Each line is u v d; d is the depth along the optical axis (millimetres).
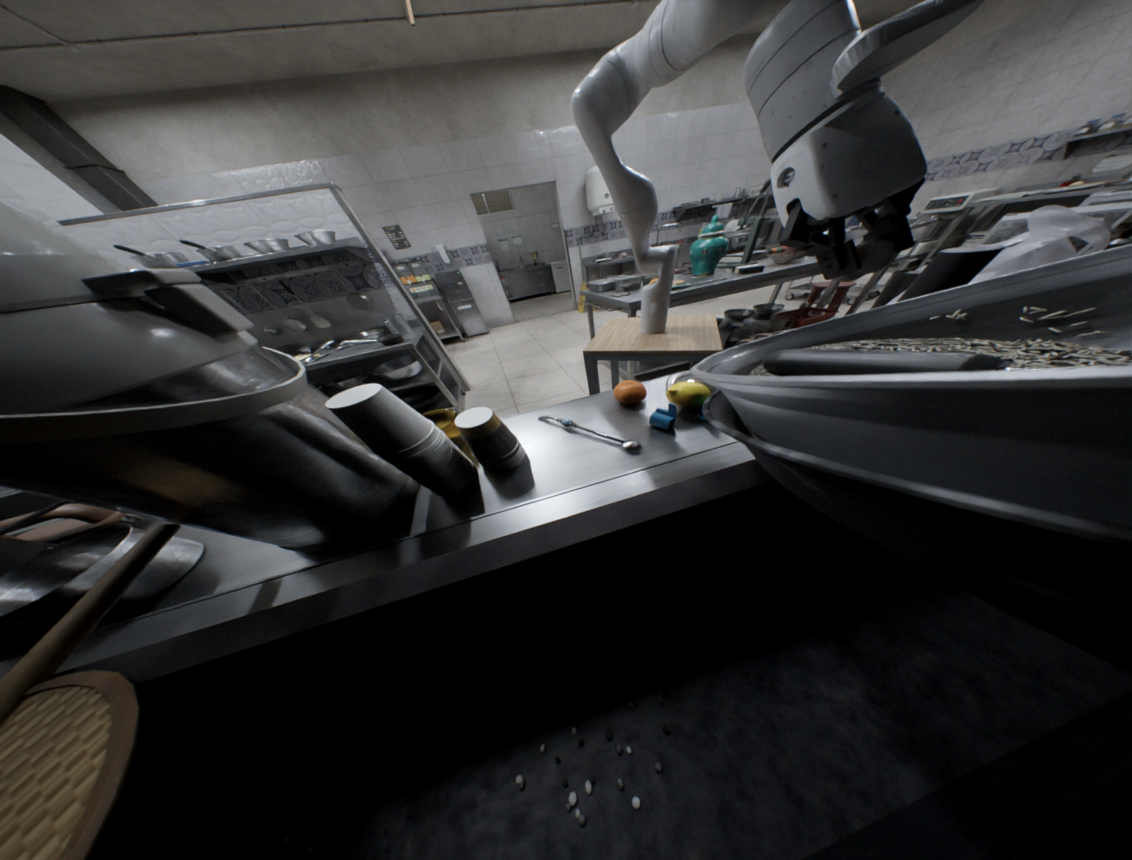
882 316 226
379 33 2073
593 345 917
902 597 224
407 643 251
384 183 2968
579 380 2299
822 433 81
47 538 356
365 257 1521
